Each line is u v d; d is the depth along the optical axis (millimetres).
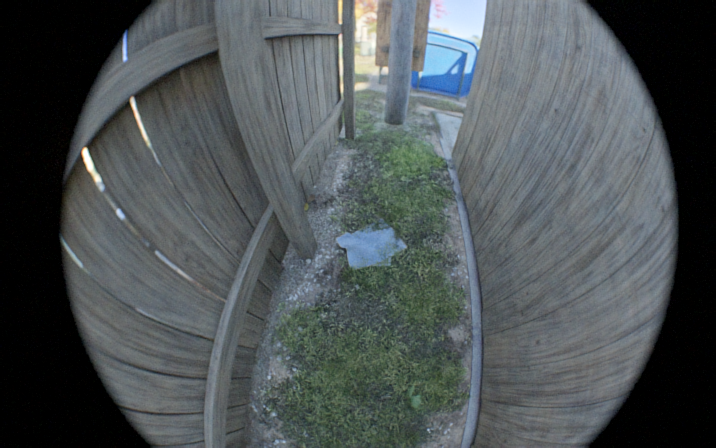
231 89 333
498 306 701
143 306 178
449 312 863
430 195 1341
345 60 1162
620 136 121
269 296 796
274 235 753
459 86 2784
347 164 1524
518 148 650
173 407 131
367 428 523
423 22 1167
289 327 800
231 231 526
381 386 650
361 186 1374
